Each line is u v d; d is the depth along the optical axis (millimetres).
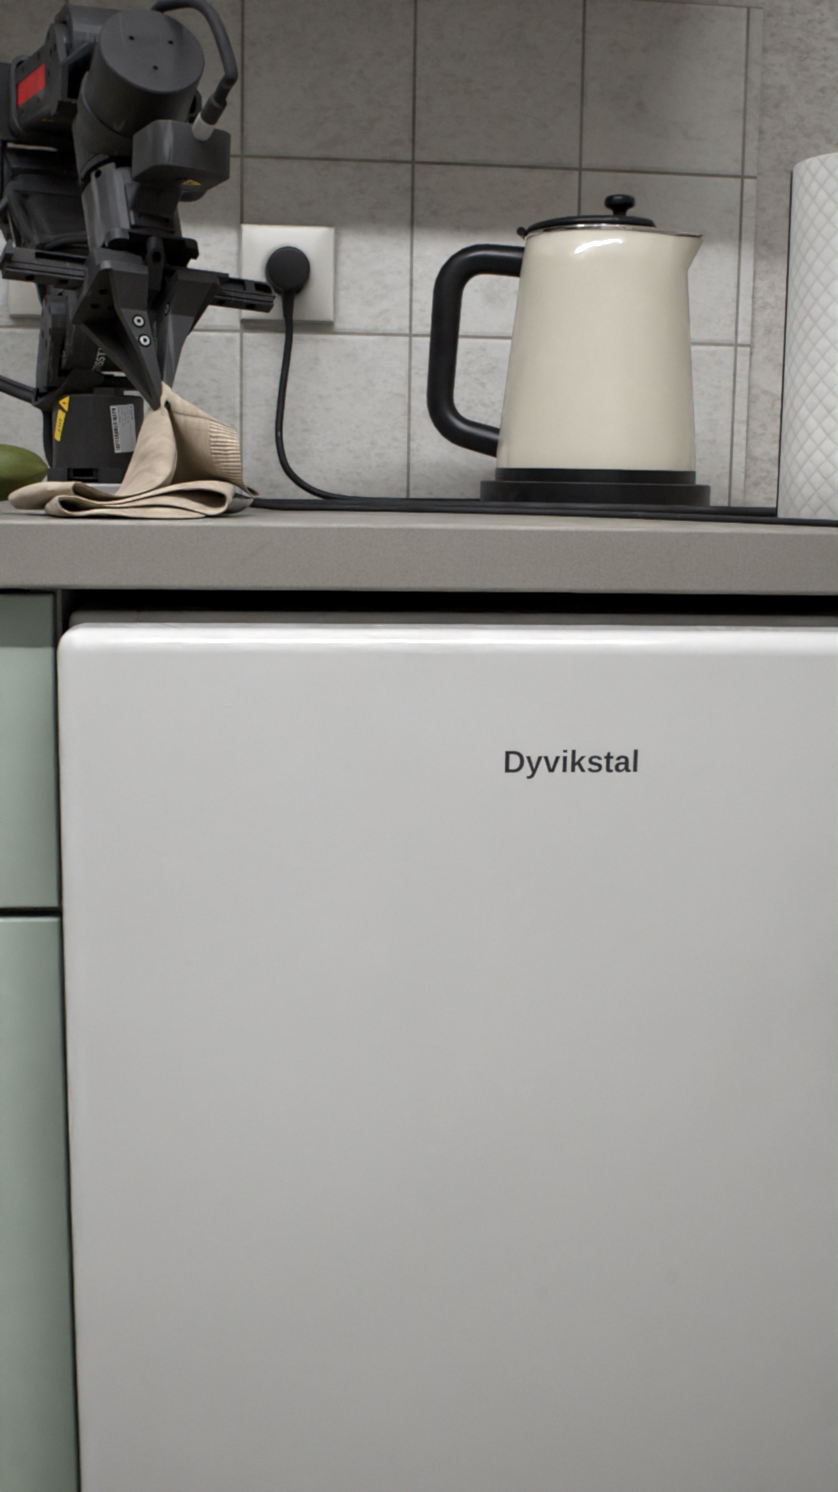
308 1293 867
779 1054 874
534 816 836
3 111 1178
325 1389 878
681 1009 863
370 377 1403
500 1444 896
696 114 1396
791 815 852
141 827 813
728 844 850
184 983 829
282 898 828
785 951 865
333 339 1394
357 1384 879
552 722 828
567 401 1165
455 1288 876
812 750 847
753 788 847
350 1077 848
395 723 819
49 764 857
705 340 1430
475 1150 863
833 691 843
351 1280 868
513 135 1381
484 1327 882
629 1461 907
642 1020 862
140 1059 834
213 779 813
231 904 825
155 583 828
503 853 837
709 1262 891
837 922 865
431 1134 859
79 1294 855
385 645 813
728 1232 889
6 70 1172
